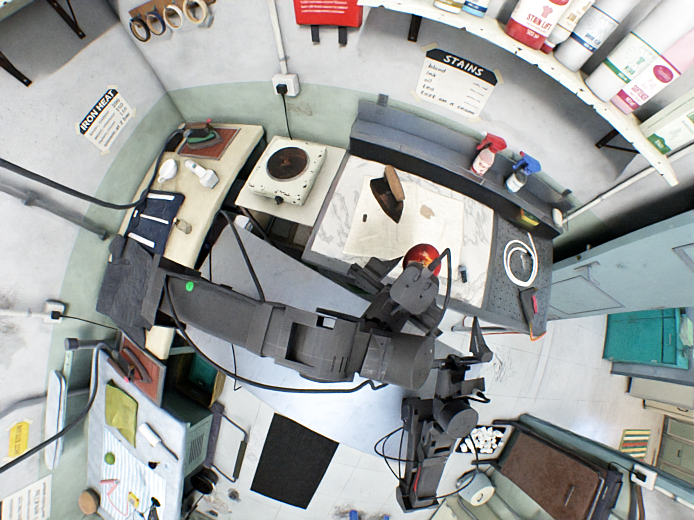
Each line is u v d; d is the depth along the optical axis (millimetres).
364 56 495
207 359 191
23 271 309
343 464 1308
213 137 838
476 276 701
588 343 1453
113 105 477
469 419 302
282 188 829
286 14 369
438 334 336
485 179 666
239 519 1086
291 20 391
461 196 765
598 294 723
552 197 650
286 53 528
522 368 1450
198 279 227
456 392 324
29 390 306
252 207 891
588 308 922
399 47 428
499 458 1247
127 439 550
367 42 440
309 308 677
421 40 380
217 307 232
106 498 426
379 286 362
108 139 539
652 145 174
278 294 685
